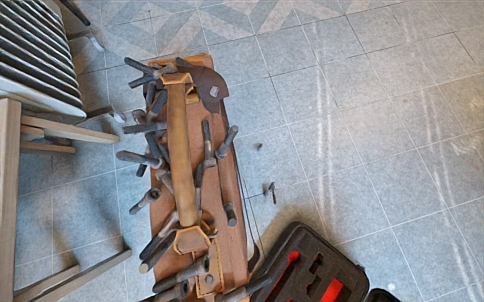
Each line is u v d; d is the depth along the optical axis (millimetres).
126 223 469
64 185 492
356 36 628
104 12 648
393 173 507
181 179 116
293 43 619
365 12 656
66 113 407
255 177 501
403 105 561
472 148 527
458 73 592
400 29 637
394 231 468
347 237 464
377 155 520
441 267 448
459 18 652
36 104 346
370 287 436
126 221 470
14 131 273
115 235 461
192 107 216
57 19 495
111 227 466
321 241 420
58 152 473
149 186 493
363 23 643
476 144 530
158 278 168
